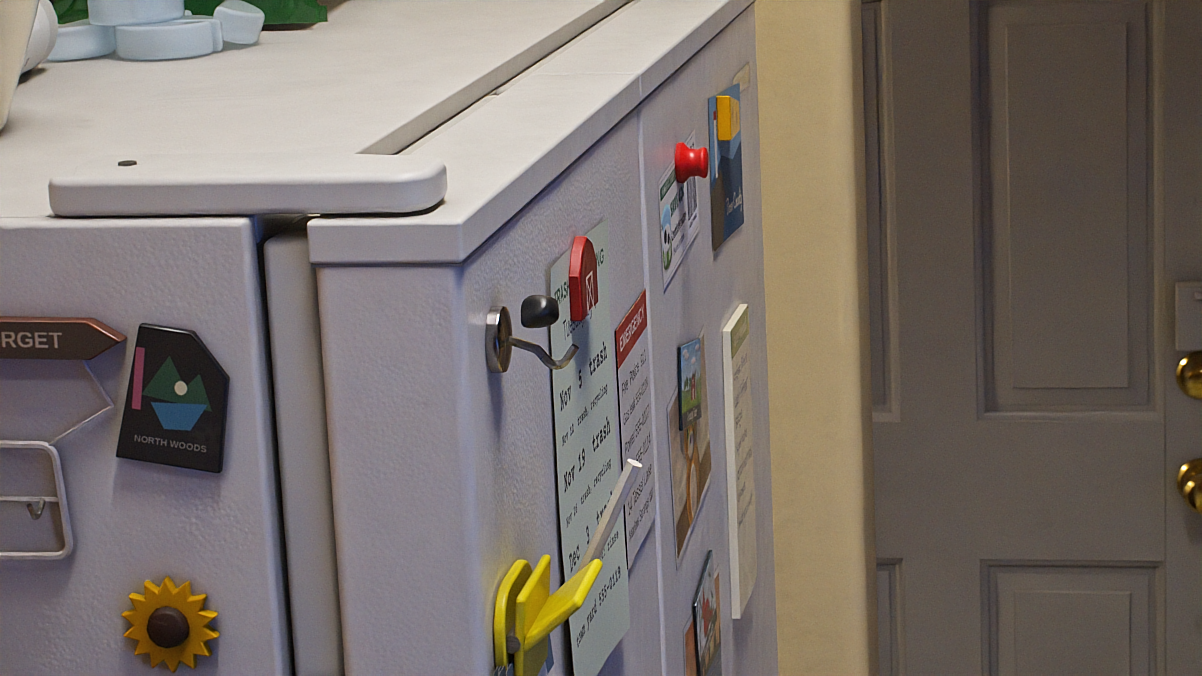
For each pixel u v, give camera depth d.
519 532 1.069
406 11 1.701
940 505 3.328
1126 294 3.236
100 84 1.395
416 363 0.985
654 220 1.411
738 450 1.695
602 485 1.245
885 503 3.338
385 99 1.294
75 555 1.023
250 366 0.995
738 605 1.695
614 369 1.287
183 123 1.240
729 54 1.715
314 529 1.014
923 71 3.215
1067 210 3.225
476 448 0.996
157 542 1.016
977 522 3.325
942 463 3.316
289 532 1.016
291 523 1.015
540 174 1.112
